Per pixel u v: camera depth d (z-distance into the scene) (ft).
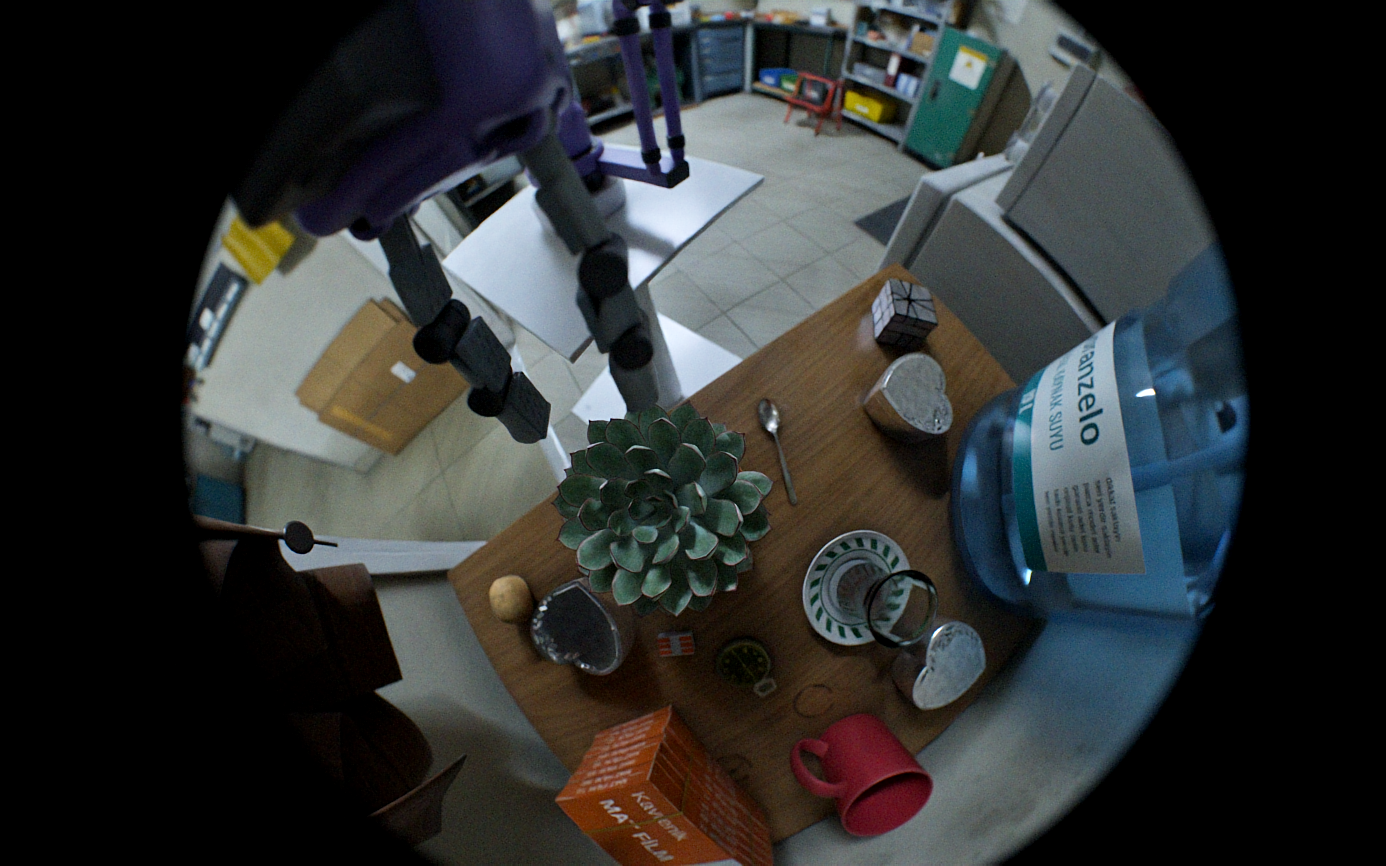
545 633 0.683
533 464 3.499
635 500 0.565
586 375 3.881
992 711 0.549
